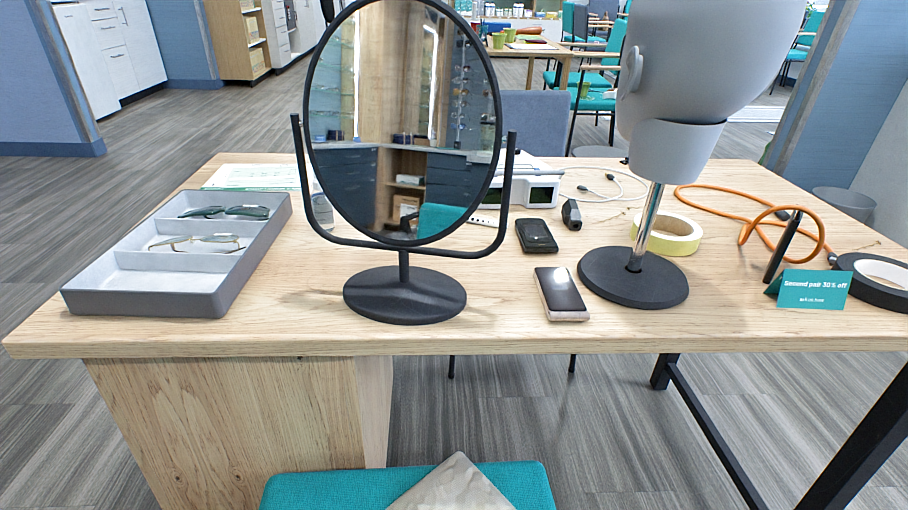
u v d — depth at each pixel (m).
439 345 0.556
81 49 3.534
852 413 1.427
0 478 1.172
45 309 0.574
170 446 0.710
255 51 5.107
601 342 0.564
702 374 1.550
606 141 3.739
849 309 0.621
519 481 0.699
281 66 5.572
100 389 0.640
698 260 0.719
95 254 2.077
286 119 4.019
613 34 3.633
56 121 2.973
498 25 3.550
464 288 0.623
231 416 0.680
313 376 0.644
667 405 1.432
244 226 0.721
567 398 1.444
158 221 0.718
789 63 5.788
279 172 0.974
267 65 5.541
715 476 1.232
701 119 0.502
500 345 0.560
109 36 3.929
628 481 1.212
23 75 2.822
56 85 2.859
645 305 0.603
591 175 1.017
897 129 2.106
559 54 2.790
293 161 1.038
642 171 0.560
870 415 0.763
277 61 5.539
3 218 2.340
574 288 0.618
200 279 0.631
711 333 0.571
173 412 0.670
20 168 2.903
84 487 1.158
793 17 0.416
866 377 1.561
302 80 5.440
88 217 2.375
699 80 0.452
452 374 1.492
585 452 1.282
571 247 0.743
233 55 4.848
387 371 1.203
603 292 0.623
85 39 3.576
